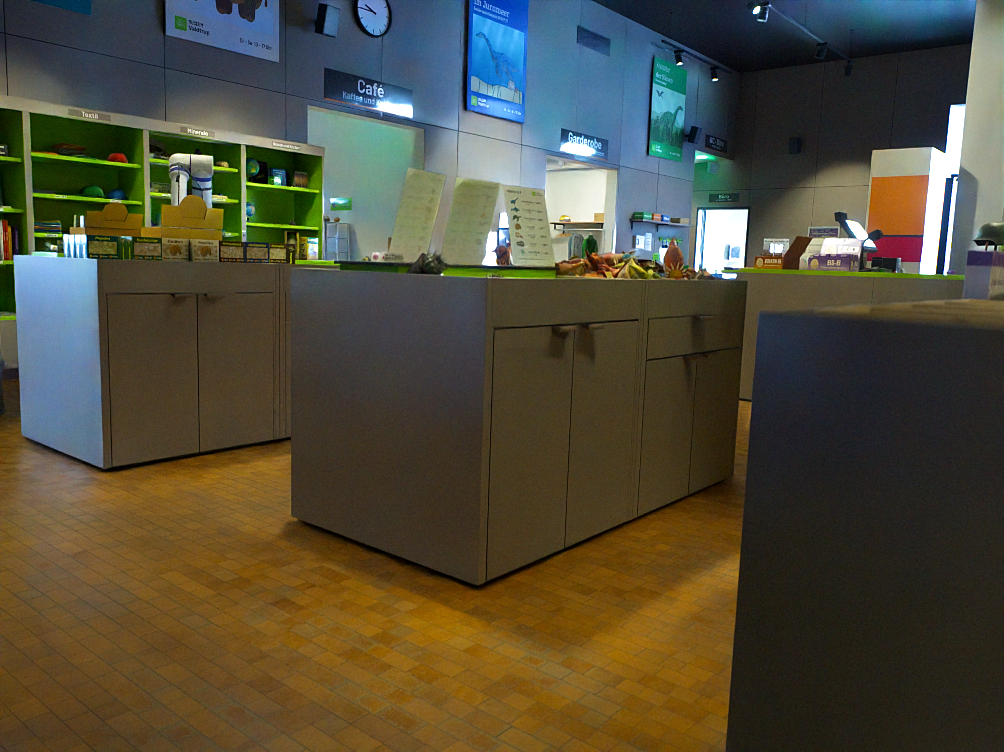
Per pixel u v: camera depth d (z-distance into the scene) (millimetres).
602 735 1633
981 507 730
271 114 7554
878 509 787
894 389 769
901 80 13321
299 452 2813
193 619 2087
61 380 3615
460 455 2317
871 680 804
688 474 3293
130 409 3473
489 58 9707
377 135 9862
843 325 794
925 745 777
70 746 1538
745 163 15119
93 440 3452
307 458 2786
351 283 2564
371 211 10041
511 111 10123
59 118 6141
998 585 726
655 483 3081
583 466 2676
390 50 8566
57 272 3550
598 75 11549
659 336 2978
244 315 3849
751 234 15154
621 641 2045
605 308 2674
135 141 6293
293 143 7236
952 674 756
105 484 3257
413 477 2451
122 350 3418
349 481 2650
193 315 3648
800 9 11301
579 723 1673
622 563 2583
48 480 3286
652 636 2079
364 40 8289
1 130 5815
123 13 6430
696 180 15773
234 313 3807
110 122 6000
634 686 1828
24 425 3936
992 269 1499
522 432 2398
